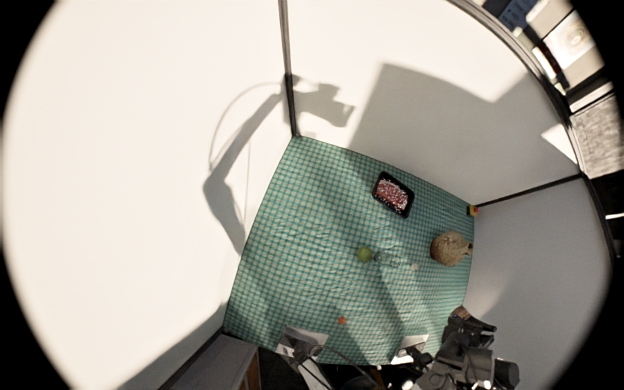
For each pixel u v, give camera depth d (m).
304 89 0.450
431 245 0.544
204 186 0.248
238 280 0.485
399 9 0.121
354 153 0.708
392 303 0.459
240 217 0.453
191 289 0.222
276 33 0.230
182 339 0.150
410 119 0.398
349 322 0.433
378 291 0.486
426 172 0.610
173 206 0.173
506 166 0.261
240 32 0.147
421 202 0.632
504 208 0.370
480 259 0.437
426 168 0.583
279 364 0.748
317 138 0.717
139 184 0.102
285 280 0.502
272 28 0.207
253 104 0.316
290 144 0.711
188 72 0.115
